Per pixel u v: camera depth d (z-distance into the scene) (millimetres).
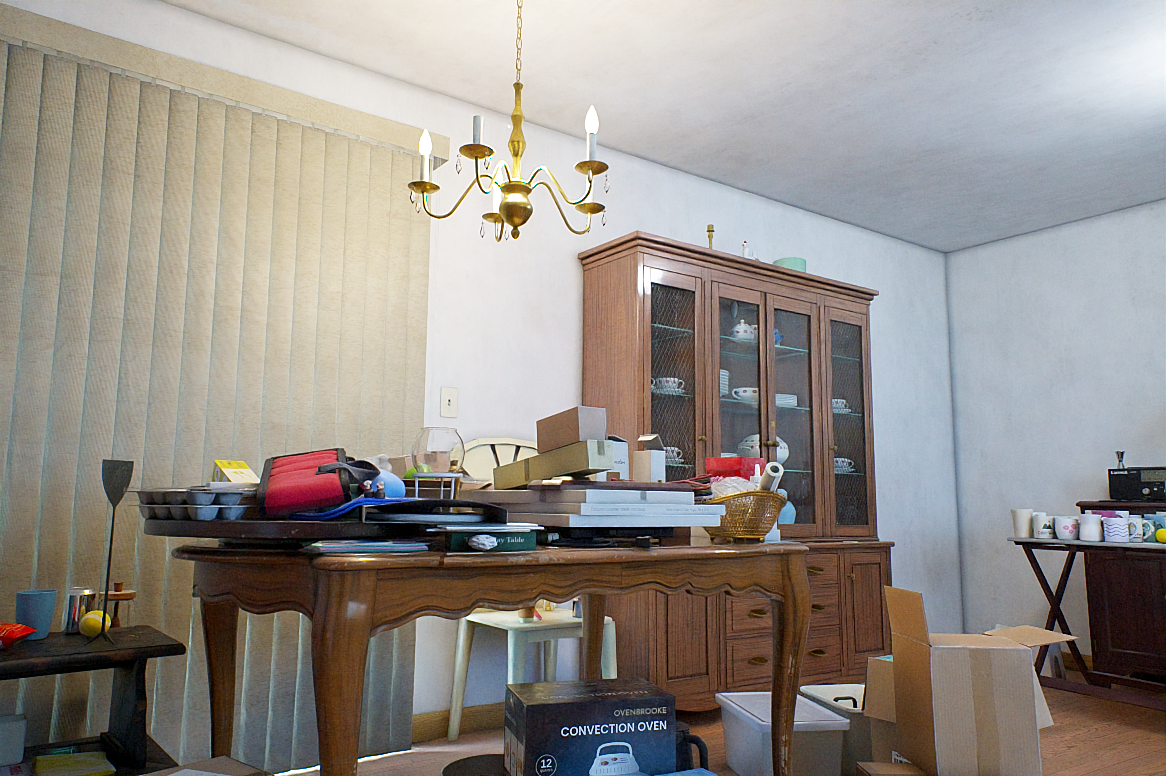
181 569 2544
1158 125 3597
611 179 3824
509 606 1672
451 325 3273
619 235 3819
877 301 4916
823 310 4004
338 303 2906
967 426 5170
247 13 2830
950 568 5071
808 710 2653
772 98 3357
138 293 2552
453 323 3279
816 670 3632
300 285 2839
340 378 2891
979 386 5131
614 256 3482
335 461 1918
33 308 2396
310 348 2832
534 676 3335
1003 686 2004
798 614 2151
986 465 5056
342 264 2928
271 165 2820
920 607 2039
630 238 3362
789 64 3101
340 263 2924
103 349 2483
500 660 3254
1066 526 3638
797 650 2152
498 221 2571
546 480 1907
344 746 1474
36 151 2447
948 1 2722
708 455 3473
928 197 4414
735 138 3721
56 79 2487
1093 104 3410
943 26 2861
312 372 2829
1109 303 4597
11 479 2331
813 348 3943
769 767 2694
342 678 1463
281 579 1645
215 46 2861
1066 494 4687
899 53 3027
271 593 1648
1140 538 3508
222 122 2743
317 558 1509
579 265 3668
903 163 3982
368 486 1717
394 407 2987
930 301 5235
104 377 2476
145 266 2569
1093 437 4602
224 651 2145
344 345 2908
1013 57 3056
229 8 2805
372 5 2768
